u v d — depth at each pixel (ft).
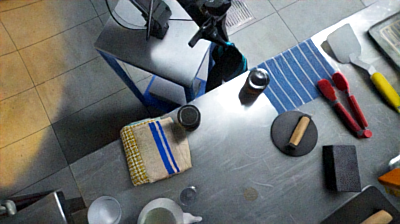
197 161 2.480
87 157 2.476
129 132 2.432
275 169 2.473
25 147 5.330
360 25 2.875
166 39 2.934
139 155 2.376
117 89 5.670
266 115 2.604
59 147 5.338
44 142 5.359
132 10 3.019
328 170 2.402
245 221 2.354
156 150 2.377
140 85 5.701
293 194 2.418
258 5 6.252
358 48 2.776
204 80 5.292
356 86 2.696
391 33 2.846
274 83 2.689
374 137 2.565
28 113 5.507
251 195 2.410
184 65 2.858
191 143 2.522
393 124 2.600
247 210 2.377
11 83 5.666
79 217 4.466
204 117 2.590
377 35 2.841
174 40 2.932
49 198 2.380
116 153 2.489
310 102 2.645
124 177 2.434
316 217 2.371
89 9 6.154
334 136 2.561
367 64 2.671
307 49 2.791
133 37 2.933
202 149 2.509
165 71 2.837
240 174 2.456
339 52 2.737
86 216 4.471
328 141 2.548
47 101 5.579
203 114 2.597
